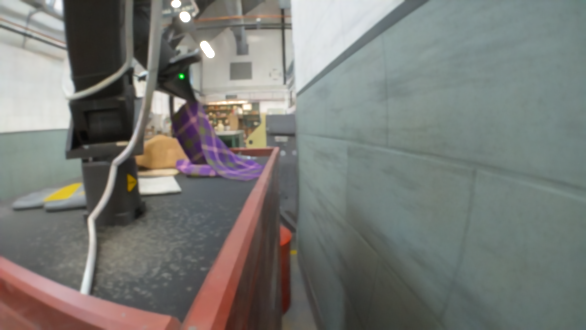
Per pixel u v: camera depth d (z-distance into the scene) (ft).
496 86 0.593
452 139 0.869
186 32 1.256
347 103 2.149
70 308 0.187
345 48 2.056
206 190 1.094
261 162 1.944
